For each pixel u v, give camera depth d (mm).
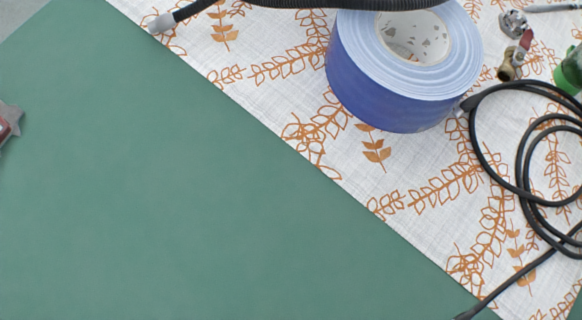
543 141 471
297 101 455
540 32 538
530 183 448
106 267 375
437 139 456
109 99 437
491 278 405
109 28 469
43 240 376
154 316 364
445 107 413
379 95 403
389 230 415
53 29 463
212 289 379
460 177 442
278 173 426
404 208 424
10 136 410
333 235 409
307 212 414
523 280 406
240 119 443
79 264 373
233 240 398
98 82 443
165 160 419
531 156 454
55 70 443
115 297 366
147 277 376
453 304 393
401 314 386
